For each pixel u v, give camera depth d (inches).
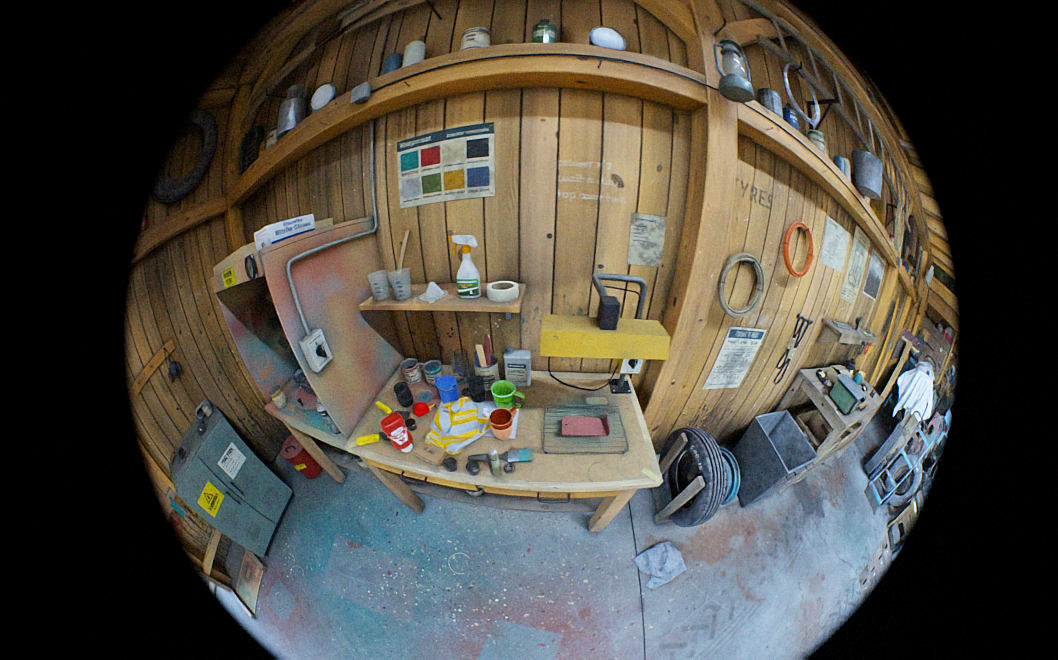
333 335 26.91
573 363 46.58
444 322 43.02
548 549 41.45
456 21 13.64
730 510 42.75
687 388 49.29
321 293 23.90
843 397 27.46
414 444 30.23
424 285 37.89
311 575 19.25
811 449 32.95
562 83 20.74
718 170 22.20
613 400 39.86
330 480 46.25
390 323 42.16
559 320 25.14
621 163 28.07
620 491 29.50
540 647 19.78
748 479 43.60
